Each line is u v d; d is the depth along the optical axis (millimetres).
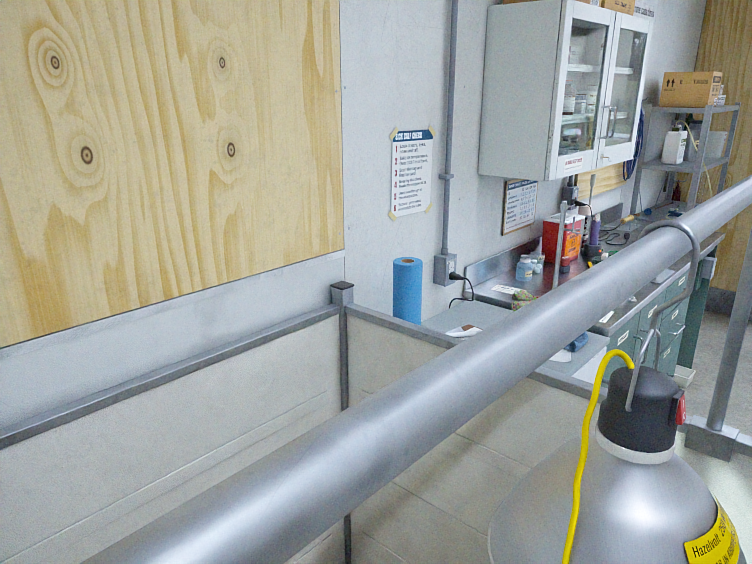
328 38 1496
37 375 1129
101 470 1227
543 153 2002
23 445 1091
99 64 1087
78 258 1138
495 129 2104
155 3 1140
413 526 1742
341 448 195
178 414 1345
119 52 1109
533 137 2013
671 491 531
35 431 1097
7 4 957
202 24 1225
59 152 1068
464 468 1534
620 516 524
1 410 1093
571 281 359
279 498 174
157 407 1298
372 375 1693
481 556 1575
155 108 1188
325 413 1757
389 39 1671
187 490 1417
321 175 1587
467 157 2127
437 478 1616
